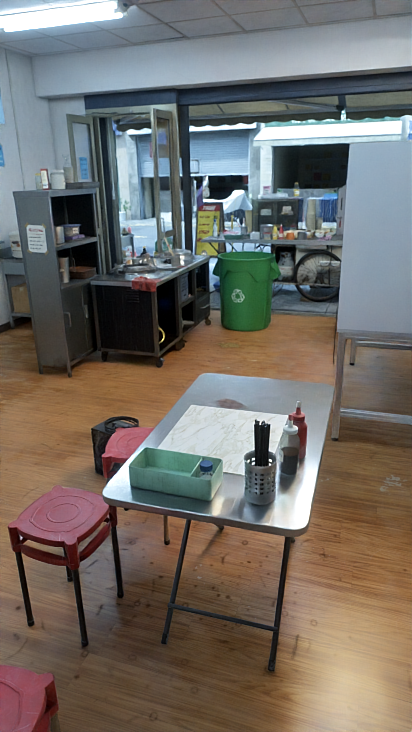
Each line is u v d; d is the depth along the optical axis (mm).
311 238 6865
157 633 1986
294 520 1423
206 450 1784
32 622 2028
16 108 5766
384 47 4814
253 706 1707
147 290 4420
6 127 5646
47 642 1960
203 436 1879
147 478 1555
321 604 2099
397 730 1623
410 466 3046
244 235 7181
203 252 5649
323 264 6482
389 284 2903
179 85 5547
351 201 2822
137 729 1645
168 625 1947
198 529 2557
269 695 1741
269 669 1811
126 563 2346
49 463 3176
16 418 3777
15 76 5705
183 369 4631
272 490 1548
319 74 5109
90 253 4803
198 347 5200
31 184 6124
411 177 2690
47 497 2031
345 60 4948
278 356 4892
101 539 1923
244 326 5645
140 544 2464
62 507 1968
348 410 3262
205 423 1975
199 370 4598
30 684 1287
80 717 1686
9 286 5925
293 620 2028
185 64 5417
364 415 3237
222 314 5825
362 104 7682
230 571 2284
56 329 4388
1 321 5853
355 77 5221
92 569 2316
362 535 2486
